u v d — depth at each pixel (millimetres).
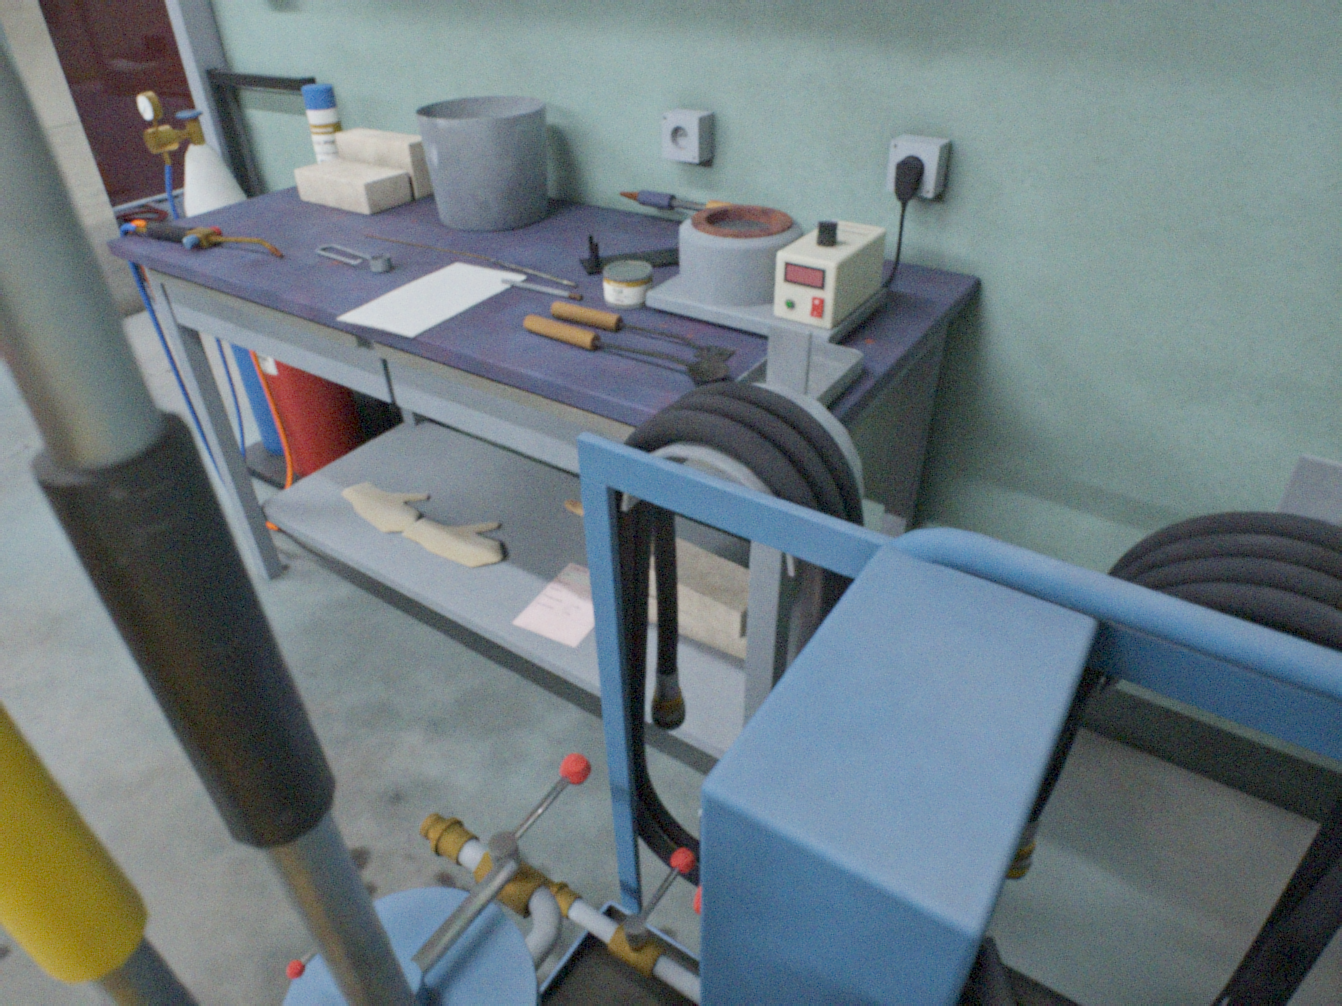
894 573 533
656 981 1088
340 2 1818
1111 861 1423
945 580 526
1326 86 987
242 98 2175
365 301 1298
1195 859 1419
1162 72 1075
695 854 1085
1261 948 709
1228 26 1013
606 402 1032
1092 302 1265
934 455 1550
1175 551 562
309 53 1951
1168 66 1068
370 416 2581
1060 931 1326
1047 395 1375
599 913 1013
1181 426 1279
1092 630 489
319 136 1823
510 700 1749
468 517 1972
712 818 414
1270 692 481
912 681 459
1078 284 1264
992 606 506
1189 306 1193
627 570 816
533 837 1487
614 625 821
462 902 597
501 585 1772
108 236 3336
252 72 2101
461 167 1490
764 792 403
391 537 1914
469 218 1549
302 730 221
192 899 1395
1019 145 1216
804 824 388
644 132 1557
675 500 686
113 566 170
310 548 2180
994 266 1322
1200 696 508
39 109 2998
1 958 1308
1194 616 464
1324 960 1269
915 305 1244
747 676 1204
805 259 1071
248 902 1390
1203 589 506
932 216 1338
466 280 1354
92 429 158
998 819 388
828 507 666
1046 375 1360
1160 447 1313
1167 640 475
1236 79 1034
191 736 200
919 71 1242
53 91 3017
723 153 1489
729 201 1529
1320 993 1229
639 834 1064
